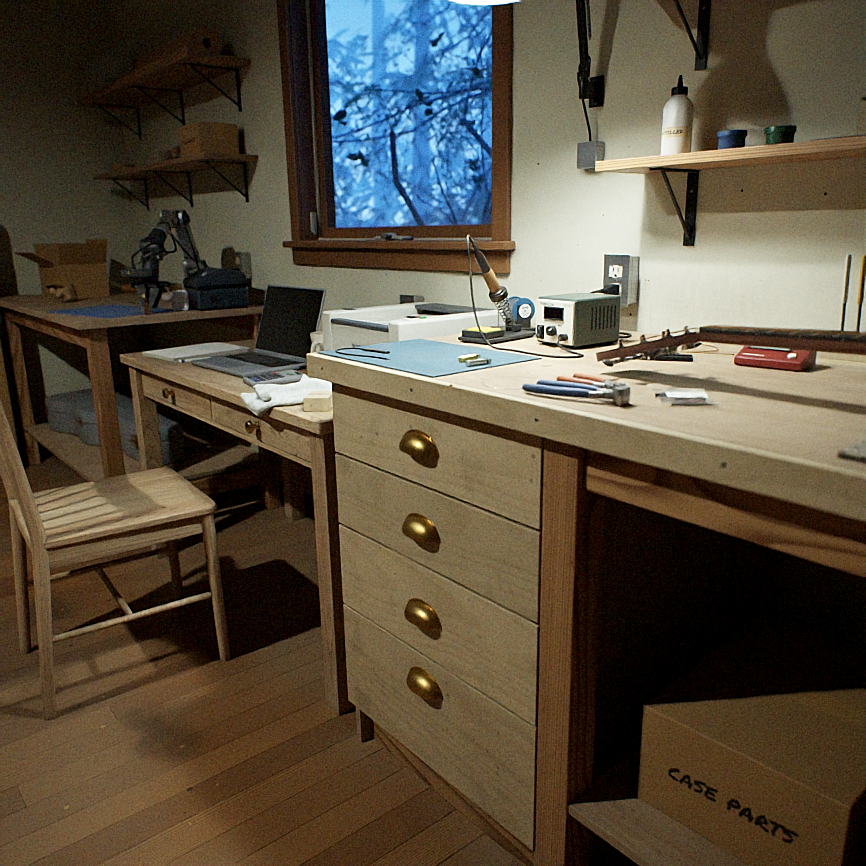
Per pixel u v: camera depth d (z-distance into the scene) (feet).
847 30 4.257
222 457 10.615
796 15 4.448
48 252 12.235
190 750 5.657
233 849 4.743
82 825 4.958
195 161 9.617
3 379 12.008
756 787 3.431
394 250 7.719
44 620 5.850
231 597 8.012
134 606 7.858
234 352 8.387
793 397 3.454
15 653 7.015
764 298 4.899
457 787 4.684
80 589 8.257
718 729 3.628
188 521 6.389
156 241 8.991
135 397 8.523
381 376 4.322
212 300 9.393
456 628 4.394
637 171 5.133
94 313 9.246
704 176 5.065
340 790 5.225
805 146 4.012
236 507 10.625
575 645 3.704
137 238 13.462
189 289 9.515
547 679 3.865
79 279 11.616
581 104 5.717
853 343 3.089
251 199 9.965
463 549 4.209
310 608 7.748
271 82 9.063
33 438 12.680
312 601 7.893
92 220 13.041
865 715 3.708
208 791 5.238
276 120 9.130
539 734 3.991
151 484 6.993
